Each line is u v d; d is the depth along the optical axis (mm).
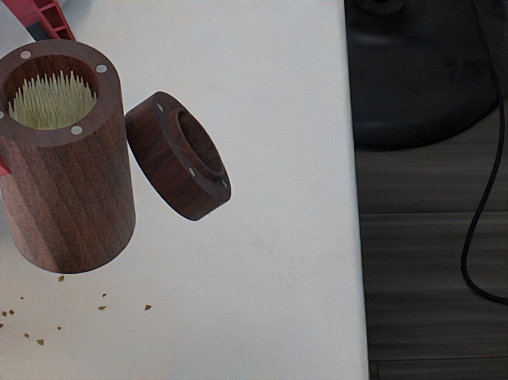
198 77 806
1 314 704
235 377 691
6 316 704
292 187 764
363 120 1684
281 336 707
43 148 481
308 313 716
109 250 539
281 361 698
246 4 842
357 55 1730
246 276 728
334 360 700
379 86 1709
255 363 697
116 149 507
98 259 538
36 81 512
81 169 495
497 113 1739
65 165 490
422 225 1633
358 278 732
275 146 780
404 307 1564
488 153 1701
